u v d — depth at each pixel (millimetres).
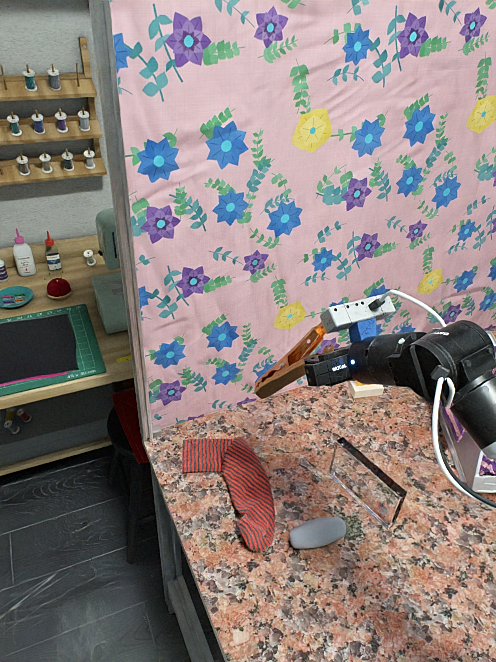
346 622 812
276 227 921
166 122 731
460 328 497
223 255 907
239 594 837
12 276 1540
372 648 784
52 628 1476
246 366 1102
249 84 750
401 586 862
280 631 796
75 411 1778
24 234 1559
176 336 969
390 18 784
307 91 795
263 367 1128
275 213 903
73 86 1335
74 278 1550
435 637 802
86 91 1335
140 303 891
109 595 1556
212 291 944
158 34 661
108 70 647
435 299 1255
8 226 1526
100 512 1771
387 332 1249
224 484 1001
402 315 1235
